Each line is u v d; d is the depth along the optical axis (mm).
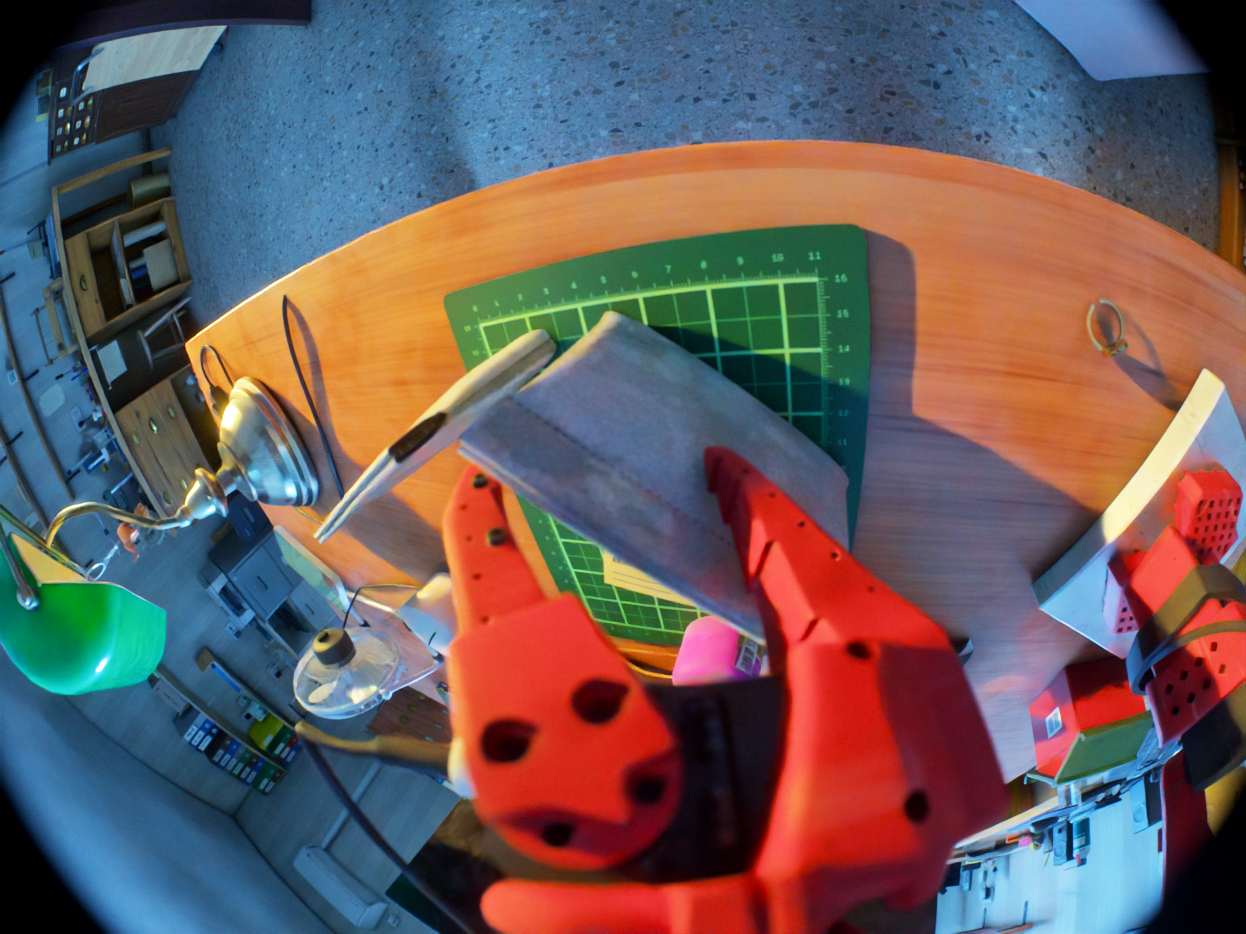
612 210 137
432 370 209
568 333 168
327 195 983
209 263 1395
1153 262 57
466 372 202
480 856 210
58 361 883
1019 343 106
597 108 685
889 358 132
